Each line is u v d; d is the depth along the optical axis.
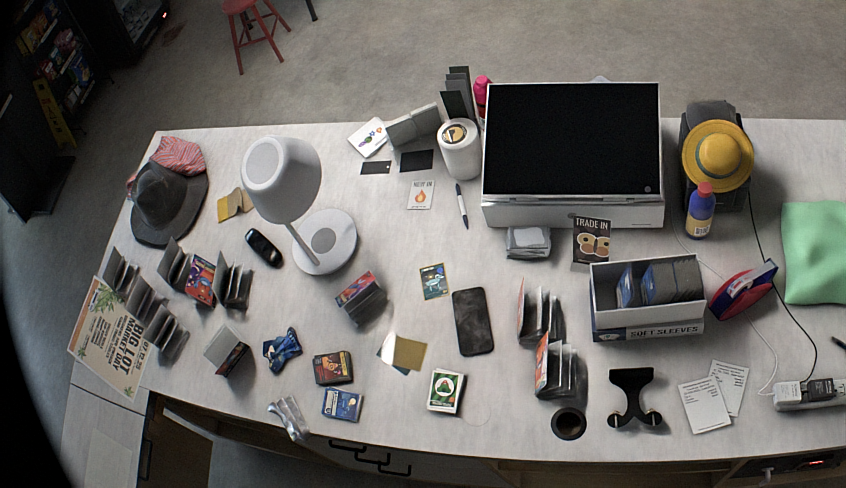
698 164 1.323
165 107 2.834
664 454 1.081
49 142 2.483
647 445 1.092
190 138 1.529
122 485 0.833
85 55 2.853
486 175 1.289
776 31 3.269
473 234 1.375
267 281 1.256
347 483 1.730
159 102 2.862
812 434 1.105
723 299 1.249
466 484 1.686
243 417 1.034
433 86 2.932
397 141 1.444
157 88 2.942
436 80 2.959
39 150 2.365
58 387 1.637
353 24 3.255
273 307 1.215
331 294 1.253
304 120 2.777
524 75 2.988
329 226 1.347
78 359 1.008
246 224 1.351
